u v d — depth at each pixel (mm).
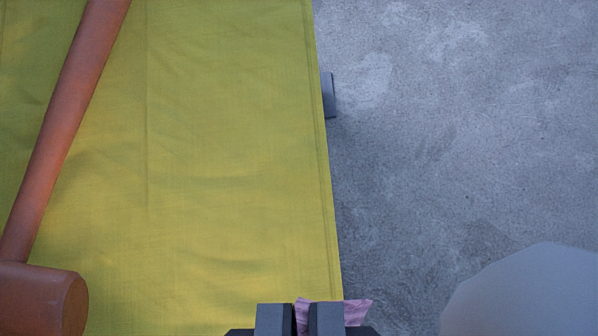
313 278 771
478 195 1821
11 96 883
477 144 1870
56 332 726
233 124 843
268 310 223
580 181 1811
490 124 1887
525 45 1962
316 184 808
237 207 806
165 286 781
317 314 220
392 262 1779
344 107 1939
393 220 1817
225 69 870
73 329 746
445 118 1904
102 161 840
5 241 773
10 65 899
